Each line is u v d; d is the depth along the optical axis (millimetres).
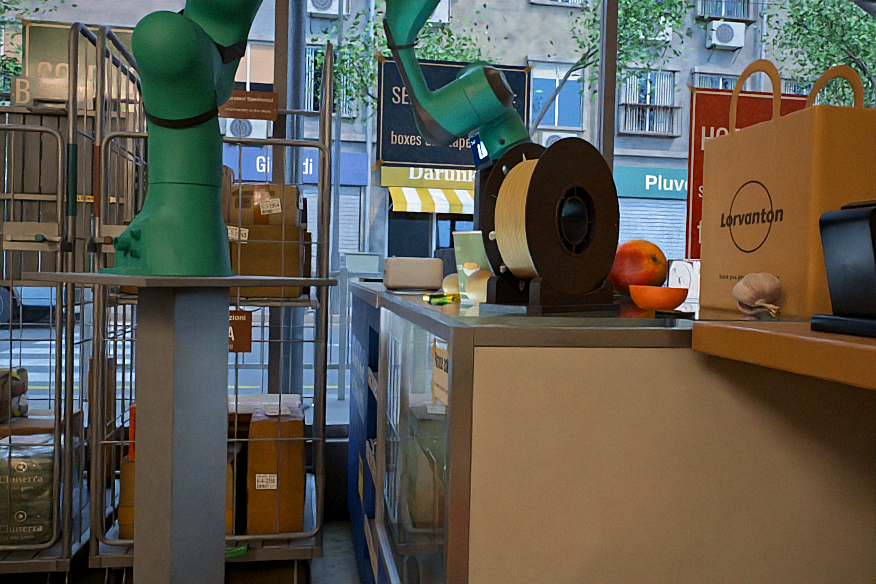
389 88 2742
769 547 793
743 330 657
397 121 2751
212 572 1136
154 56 1004
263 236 1936
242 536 1875
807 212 849
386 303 1358
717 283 1035
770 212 919
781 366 602
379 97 2737
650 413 766
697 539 779
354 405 2331
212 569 1136
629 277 1373
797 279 865
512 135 1362
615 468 762
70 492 1810
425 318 901
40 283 2382
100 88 1804
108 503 2226
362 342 2044
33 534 1863
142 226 1086
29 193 2389
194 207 1085
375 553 1589
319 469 1903
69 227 1789
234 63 1162
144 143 2462
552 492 751
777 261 903
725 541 785
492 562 743
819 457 800
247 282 1023
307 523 2094
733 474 784
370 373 1752
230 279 999
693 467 776
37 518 1864
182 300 1077
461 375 730
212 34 1136
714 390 778
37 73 2542
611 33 2855
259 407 2286
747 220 967
